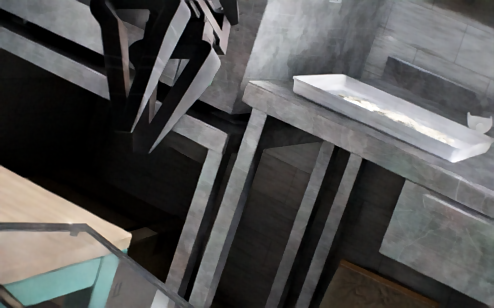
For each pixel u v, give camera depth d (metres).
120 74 0.635
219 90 2.329
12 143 3.003
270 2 2.272
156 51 0.627
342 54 2.675
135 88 0.631
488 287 2.031
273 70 2.403
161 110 0.673
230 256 3.083
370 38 2.781
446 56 2.760
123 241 1.142
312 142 2.676
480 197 2.023
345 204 2.832
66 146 3.225
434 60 2.775
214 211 3.098
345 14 2.601
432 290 2.813
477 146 2.205
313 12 2.456
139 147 0.665
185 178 3.135
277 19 2.327
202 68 0.682
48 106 3.077
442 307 2.803
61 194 2.754
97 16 0.637
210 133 2.315
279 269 2.931
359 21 2.684
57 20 2.516
